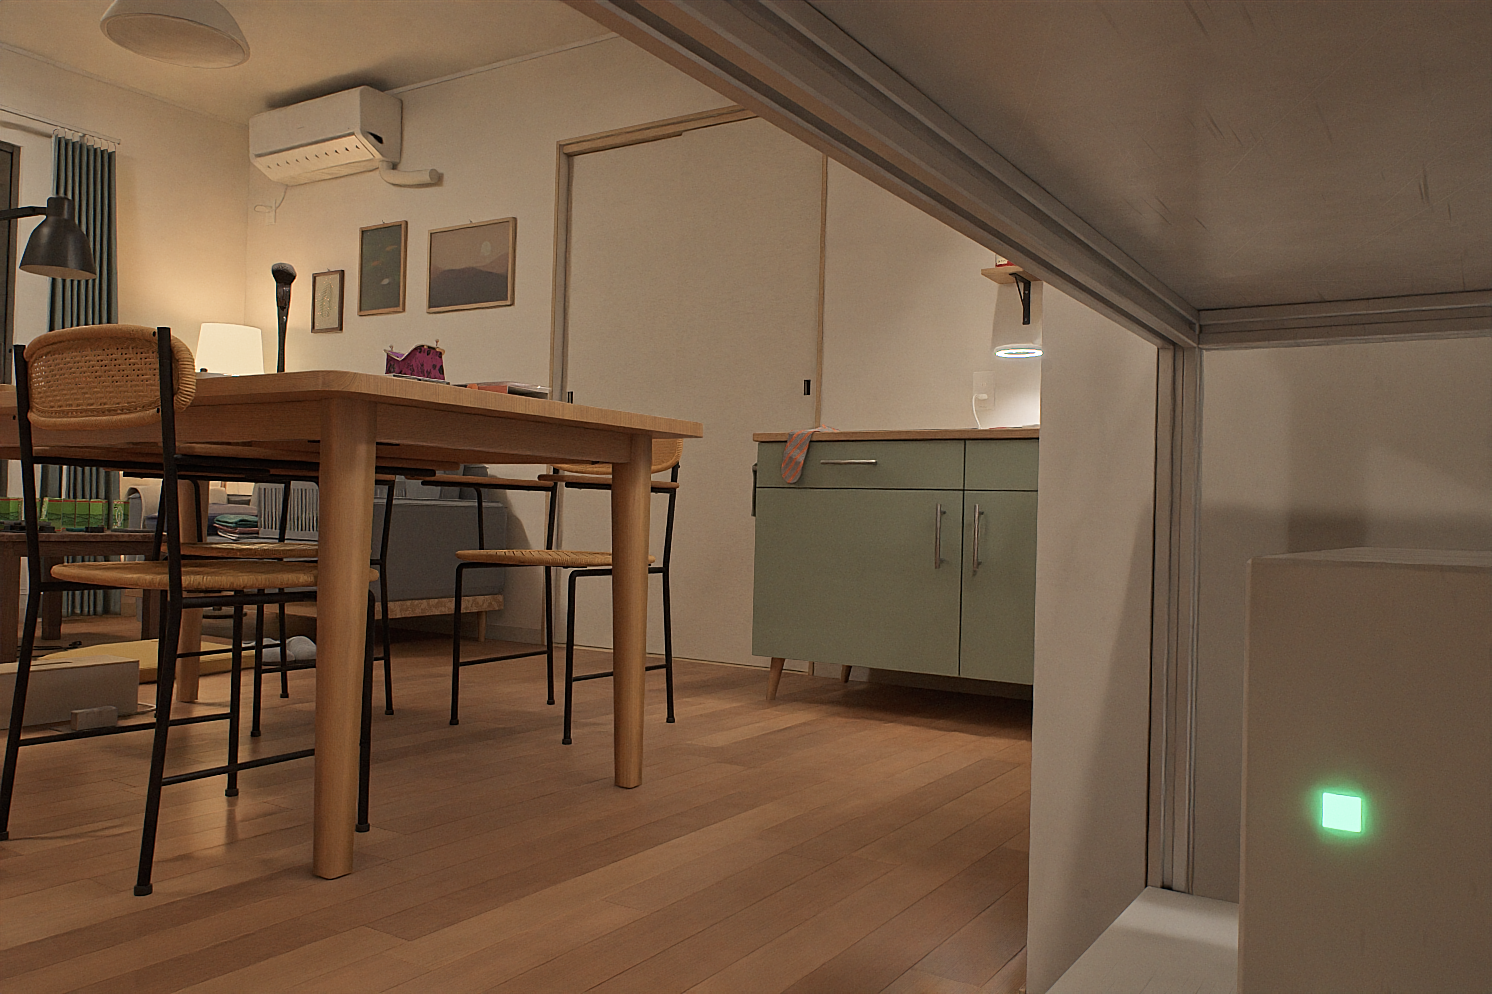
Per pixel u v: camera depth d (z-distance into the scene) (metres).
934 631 3.000
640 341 4.362
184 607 1.595
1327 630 0.278
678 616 4.191
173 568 1.576
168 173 5.297
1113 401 1.134
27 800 2.004
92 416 1.652
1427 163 0.575
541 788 2.192
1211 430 1.084
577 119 4.501
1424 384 0.992
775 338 4.002
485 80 4.782
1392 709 0.270
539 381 4.568
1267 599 0.286
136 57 4.801
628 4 0.358
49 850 1.726
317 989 1.259
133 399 1.608
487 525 4.470
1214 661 1.077
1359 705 0.274
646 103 4.317
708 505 4.134
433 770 2.316
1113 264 0.763
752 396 4.046
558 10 4.230
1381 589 0.272
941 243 3.654
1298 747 0.281
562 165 4.557
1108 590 1.132
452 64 4.776
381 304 5.079
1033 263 0.683
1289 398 1.049
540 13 4.260
